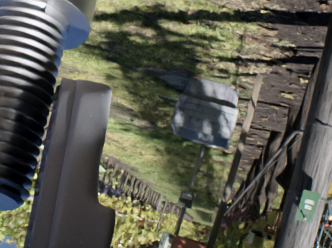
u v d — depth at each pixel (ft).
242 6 10.336
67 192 0.474
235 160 13.649
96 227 0.460
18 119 0.535
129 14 12.794
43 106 0.553
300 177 8.599
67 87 0.542
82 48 16.897
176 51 14.318
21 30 0.563
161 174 52.101
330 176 8.571
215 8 10.789
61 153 0.499
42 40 0.568
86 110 0.526
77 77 21.229
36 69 0.556
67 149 0.501
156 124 26.030
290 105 15.725
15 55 0.557
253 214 14.676
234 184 39.109
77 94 0.535
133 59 16.470
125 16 12.971
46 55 0.569
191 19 11.874
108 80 20.345
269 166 19.111
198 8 11.039
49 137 0.521
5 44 0.563
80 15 0.580
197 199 76.911
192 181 27.294
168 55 14.669
